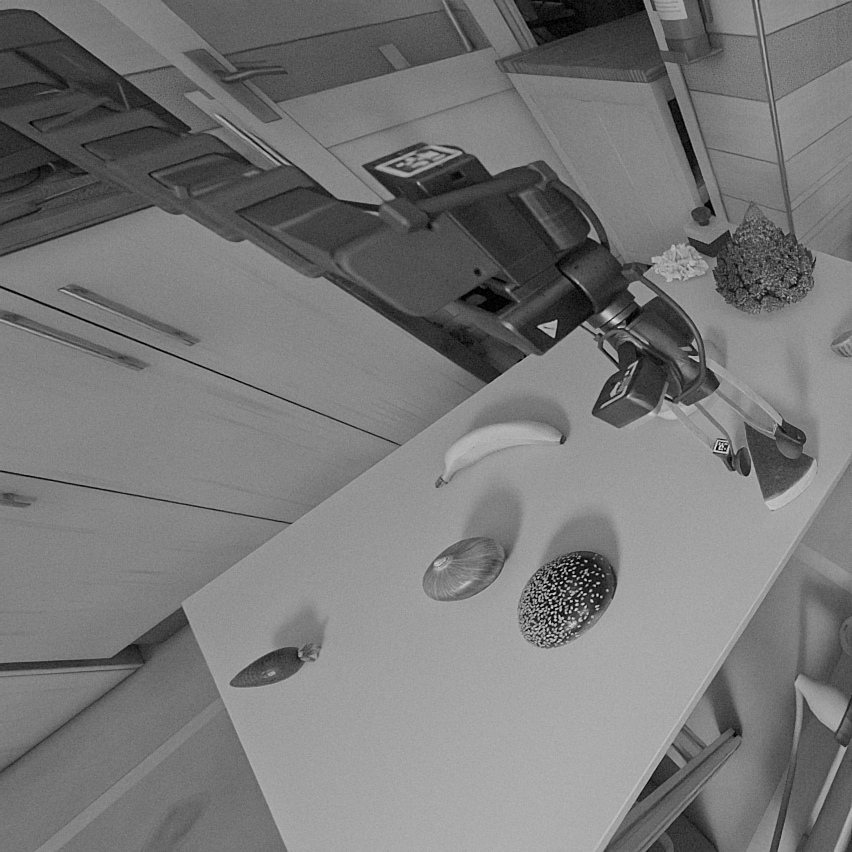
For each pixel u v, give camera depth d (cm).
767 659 96.2
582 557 39.0
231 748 90.8
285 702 35.8
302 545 44.8
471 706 35.0
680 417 39.0
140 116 25.6
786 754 85.6
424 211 16.2
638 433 51.9
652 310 31.8
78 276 73.8
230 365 93.1
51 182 74.0
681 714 33.9
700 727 89.0
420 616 39.7
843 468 48.3
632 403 26.2
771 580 40.9
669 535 43.4
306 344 102.0
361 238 15.6
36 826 84.4
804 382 55.8
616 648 37.1
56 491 80.9
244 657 38.2
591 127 120.8
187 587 101.9
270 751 33.8
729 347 60.8
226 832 82.4
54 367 75.5
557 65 106.1
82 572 87.5
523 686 35.7
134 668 101.0
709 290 69.7
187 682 99.2
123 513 88.9
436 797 31.5
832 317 63.8
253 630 39.6
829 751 85.6
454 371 133.5
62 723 94.7
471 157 17.5
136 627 97.4
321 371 106.4
